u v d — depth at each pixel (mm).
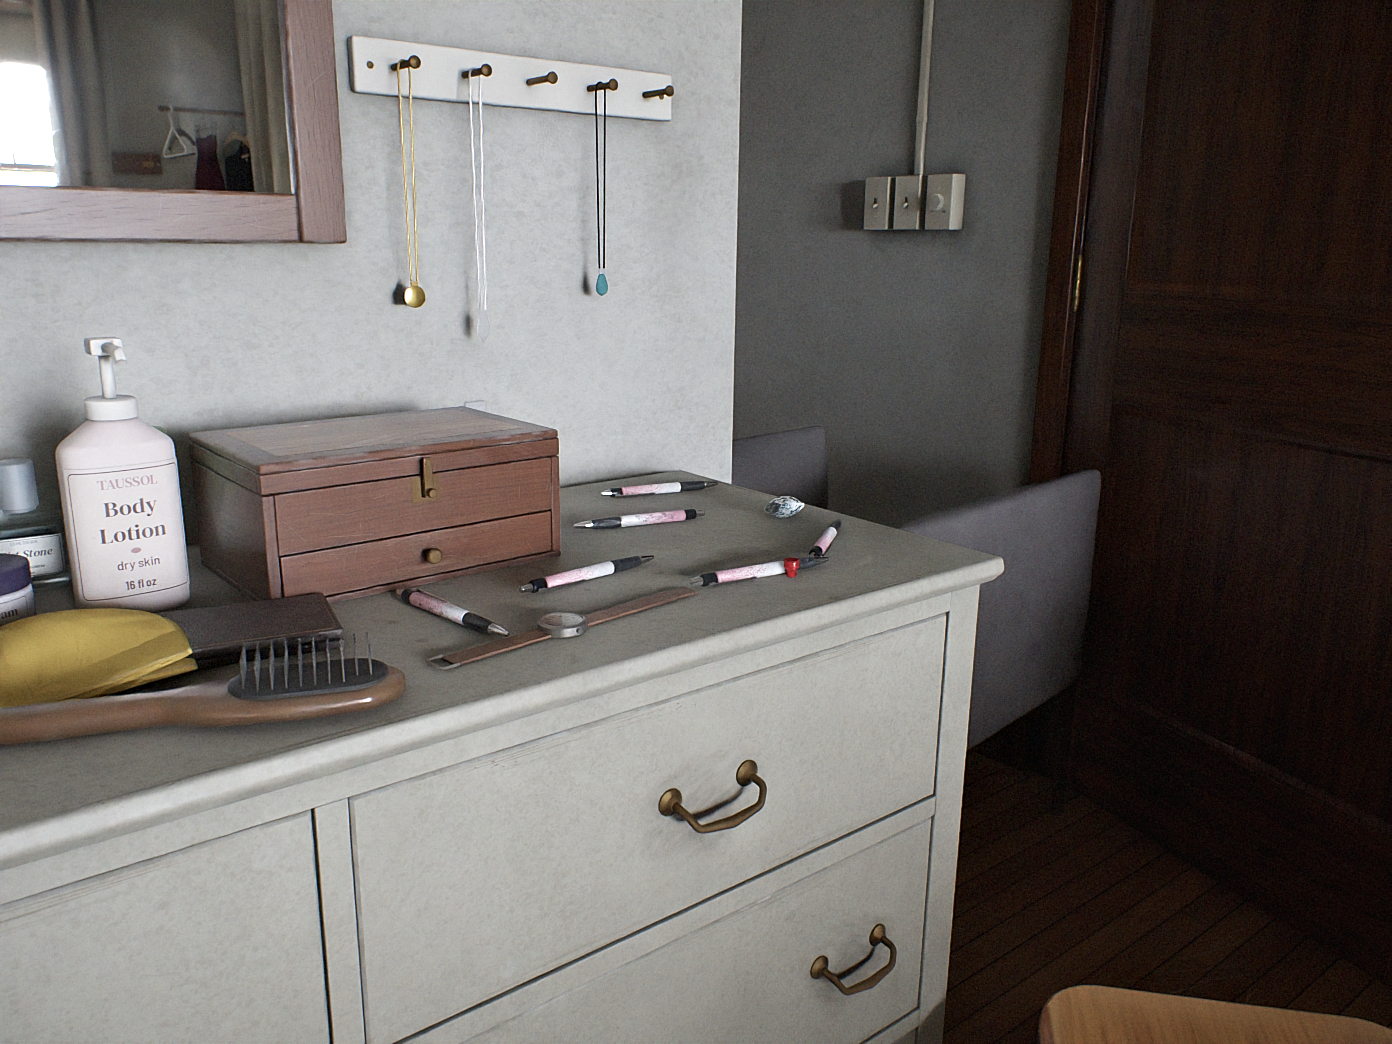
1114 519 2166
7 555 795
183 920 600
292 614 784
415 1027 712
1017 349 2308
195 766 590
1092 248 2137
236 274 1017
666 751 802
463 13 1101
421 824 683
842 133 2597
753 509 1163
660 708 790
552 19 1163
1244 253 1846
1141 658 2135
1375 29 1613
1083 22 2068
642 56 1240
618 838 790
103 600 800
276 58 988
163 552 819
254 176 997
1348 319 1677
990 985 1729
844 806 948
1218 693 1976
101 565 794
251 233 995
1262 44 1781
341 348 1092
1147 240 2030
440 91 1088
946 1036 1617
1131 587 2142
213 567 922
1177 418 1991
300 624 764
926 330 2488
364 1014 688
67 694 662
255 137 991
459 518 910
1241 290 1854
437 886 700
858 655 918
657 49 1251
